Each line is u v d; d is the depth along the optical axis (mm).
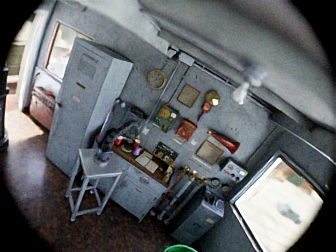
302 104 783
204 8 364
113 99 2100
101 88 1711
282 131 1782
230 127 1937
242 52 636
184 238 2131
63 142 2086
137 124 1925
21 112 2721
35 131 2570
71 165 2158
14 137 2195
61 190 1993
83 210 1934
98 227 1848
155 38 1155
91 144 2262
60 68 4002
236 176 1955
